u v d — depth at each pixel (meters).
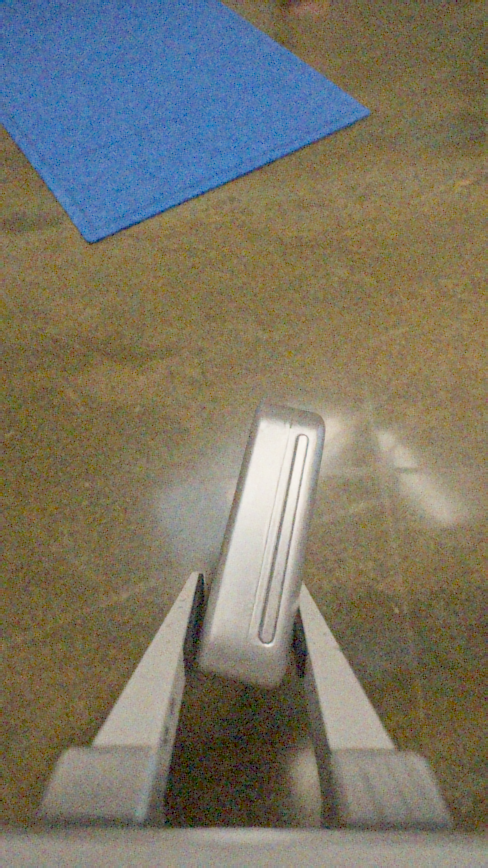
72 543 0.166
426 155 0.279
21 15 0.335
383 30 0.348
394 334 0.215
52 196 0.251
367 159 0.275
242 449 0.185
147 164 0.262
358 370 0.205
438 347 0.212
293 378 0.202
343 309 0.221
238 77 0.307
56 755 0.137
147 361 0.203
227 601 0.102
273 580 0.103
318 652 0.089
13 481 0.176
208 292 0.223
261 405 0.129
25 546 0.165
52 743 0.139
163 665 0.084
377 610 0.159
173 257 0.233
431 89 0.313
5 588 0.158
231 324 0.214
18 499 0.173
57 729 0.140
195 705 0.144
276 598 0.102
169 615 0.101
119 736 0.068
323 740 0.072
